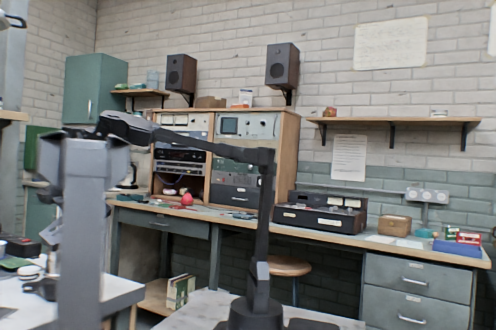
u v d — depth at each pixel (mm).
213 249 2024
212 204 2376
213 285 2018
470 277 1415
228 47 2715
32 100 2958
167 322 878
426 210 2023
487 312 1899
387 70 2166
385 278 1565
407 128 2108
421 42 2076
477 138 1936
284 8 2502
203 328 860
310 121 2227
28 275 831
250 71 2619
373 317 1584
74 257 347
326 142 2336
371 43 2210
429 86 2055
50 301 729
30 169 2971
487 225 1906
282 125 2145
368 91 2216
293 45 2249
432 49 2053
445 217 2000
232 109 2307
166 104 2994
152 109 2890
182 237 2879
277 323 773
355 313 2220
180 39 2942
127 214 2340
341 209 1885
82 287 342
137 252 2757
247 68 2632
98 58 2963
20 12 1223
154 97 3061
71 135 790
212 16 2794
